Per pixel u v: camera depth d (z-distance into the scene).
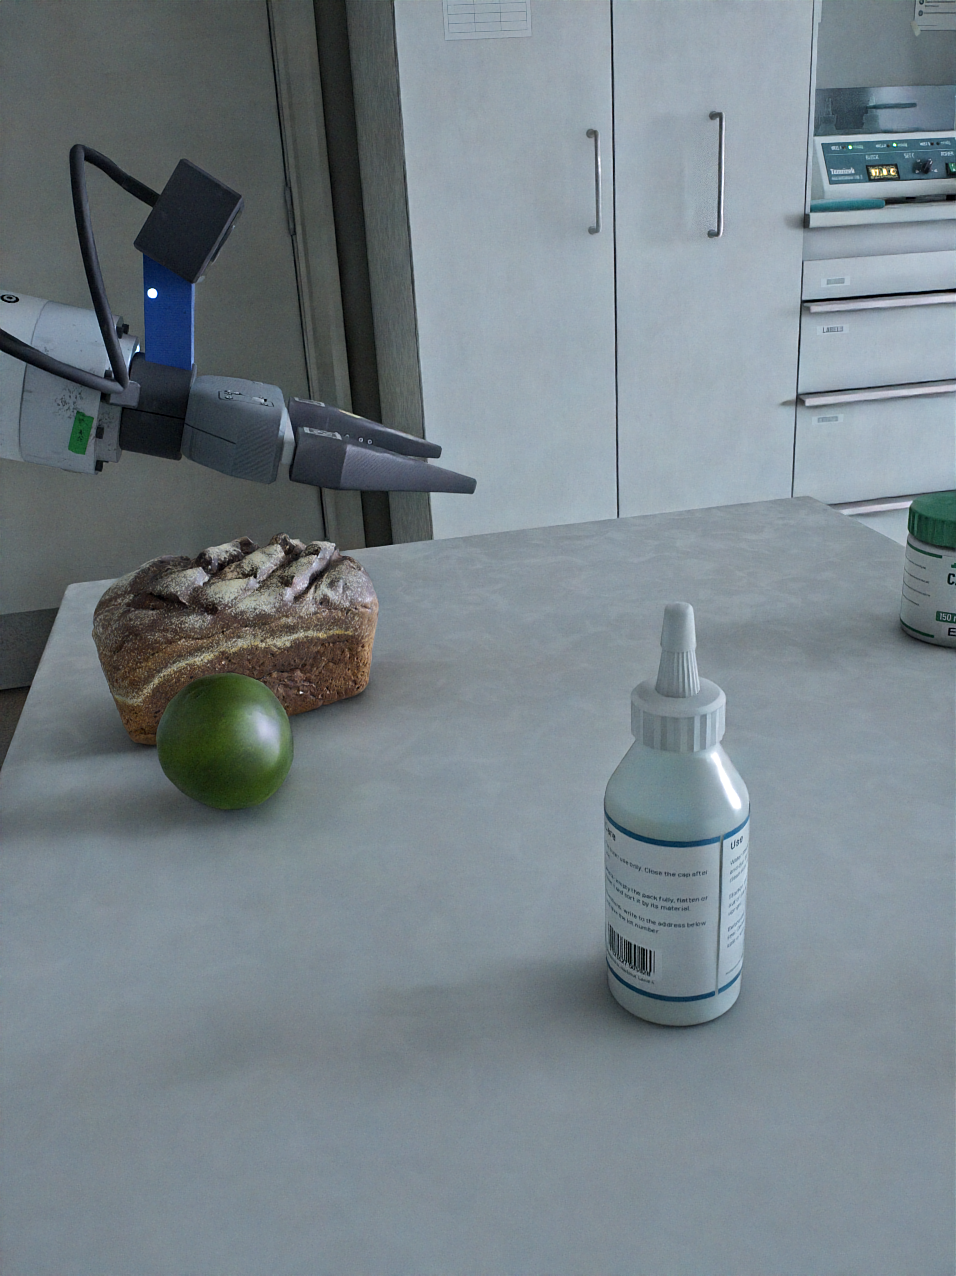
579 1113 0.396
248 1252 0.351
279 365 2.587
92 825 0.595
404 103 1.861
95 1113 0.408
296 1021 0.448
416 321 2.001
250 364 2.572
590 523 1.045
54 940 0.504
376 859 0.552
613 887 0.426
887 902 0.498
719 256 2.072
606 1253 0.344
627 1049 0.424
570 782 0.610
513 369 2.065
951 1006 0.435
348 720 0.694
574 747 0.647
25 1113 0.409
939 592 0.734
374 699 0.720
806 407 2.222
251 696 0.574
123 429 0.540
